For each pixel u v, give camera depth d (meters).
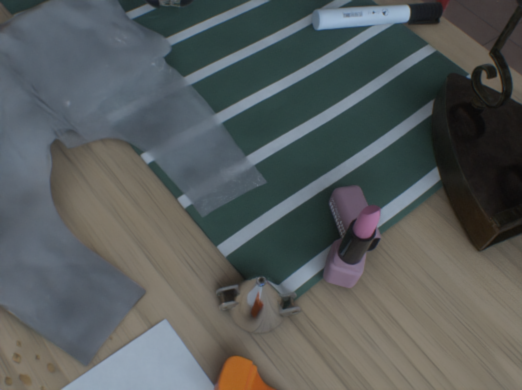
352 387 0.347
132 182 0.416
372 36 0.531
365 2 0.559
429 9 0.541
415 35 0.537
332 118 0.469
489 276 0.400
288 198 0.419
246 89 0.478
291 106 0.472
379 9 0.527
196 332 0.357
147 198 0.409
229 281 0.378
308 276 0.383
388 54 0.519
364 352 0.360
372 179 0.436
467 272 0.400
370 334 0.367
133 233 0.392
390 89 0.495
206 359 0.348
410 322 0.374
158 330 0.354
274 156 0.440
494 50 0.409
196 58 0.493
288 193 0.421
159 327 0.355
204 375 0.341
